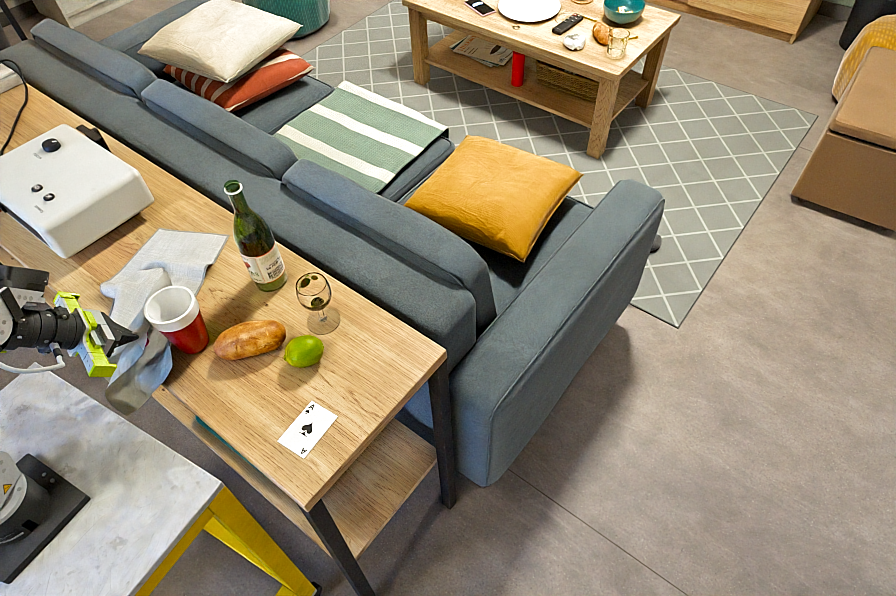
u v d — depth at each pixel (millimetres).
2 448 991
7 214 1353
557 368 1480
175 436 1875
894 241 2289
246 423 1012
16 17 3560
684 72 3033
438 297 1221
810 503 1690
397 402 1029
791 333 2044
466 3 2656
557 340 1376
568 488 1735
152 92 1643
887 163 2128
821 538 1631
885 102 2180
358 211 1330
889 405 1869
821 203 2362
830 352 1993
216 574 1619
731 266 2237
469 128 2802
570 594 1562
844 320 2071
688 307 2118
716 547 1624
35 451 986
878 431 1817
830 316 2083
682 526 1660
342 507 1398
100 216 1224
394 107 2138
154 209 1350
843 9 3264
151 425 1901
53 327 893
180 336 1040
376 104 2165
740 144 2667
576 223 1813
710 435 1823
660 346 2027
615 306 1763
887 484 1717
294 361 1042
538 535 1656
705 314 2104
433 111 2894
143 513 916
